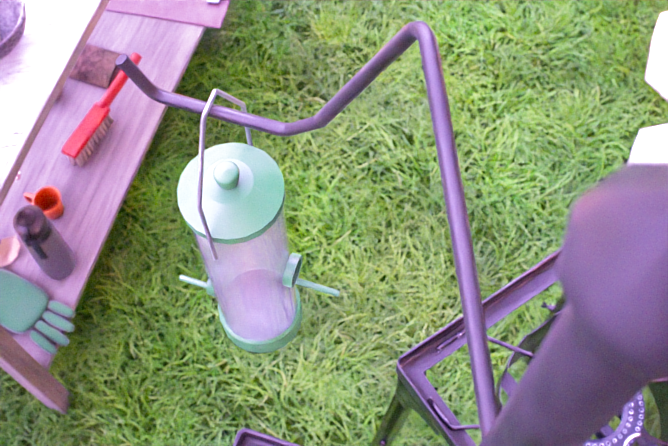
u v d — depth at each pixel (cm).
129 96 211.5
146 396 203.2
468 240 37.1
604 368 18.0
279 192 62.1
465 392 200.0
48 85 149.0
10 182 143.6
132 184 225.9
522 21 243.5
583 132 230.1
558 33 243.5
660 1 249.2
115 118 209.1
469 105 235.8
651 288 14.4
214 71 237.2
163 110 210.3
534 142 229.7
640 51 240.6
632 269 14.5
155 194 221.5
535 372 21.8
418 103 231.3
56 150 205.7
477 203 221.2
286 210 220.2
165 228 217.8
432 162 226.7
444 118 38.5
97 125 201.6
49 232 177.1
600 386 18.8
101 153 205.3
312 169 223.9
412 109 232.9
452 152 38.1
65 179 202.6
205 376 205.3
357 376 204.8
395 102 233.7
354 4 247.0
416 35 40.0
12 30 150.4
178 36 218.5
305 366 204.0
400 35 41.3
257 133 230.0
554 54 239.4
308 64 238.4
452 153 38.1
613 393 19.0
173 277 216.2
